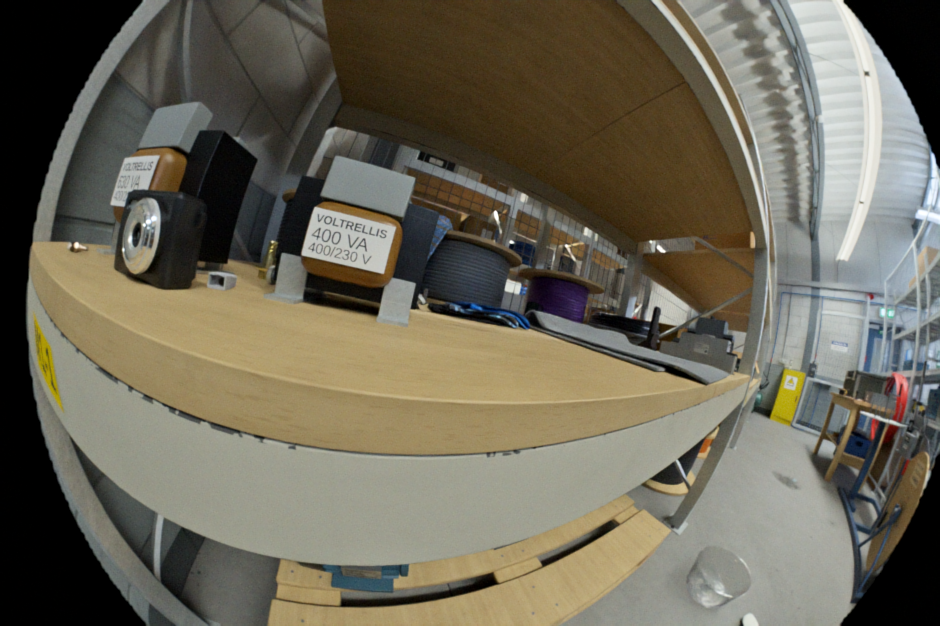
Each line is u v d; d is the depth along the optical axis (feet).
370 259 0.446
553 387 0.321
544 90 1.367
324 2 0.505
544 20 0.764
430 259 1.695
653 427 0.426
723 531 1.575
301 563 0.641
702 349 1.501
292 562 0.706
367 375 0.206
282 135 1.339
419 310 0.960
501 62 1.169
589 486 0.349
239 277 0.486
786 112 2.692
